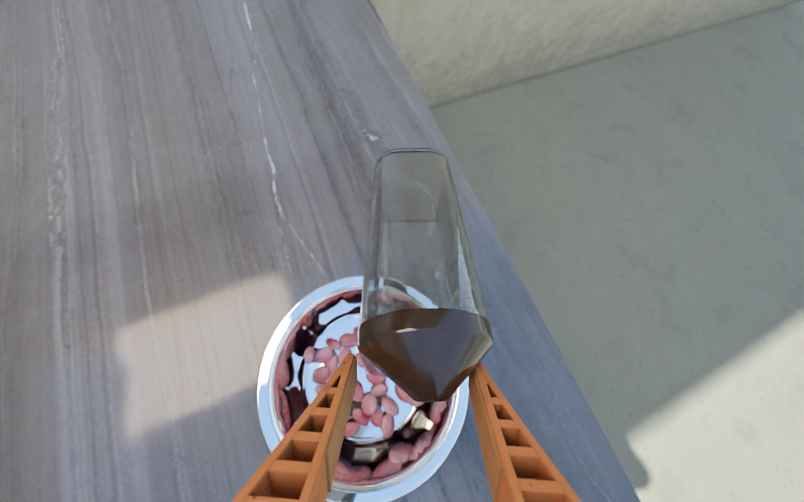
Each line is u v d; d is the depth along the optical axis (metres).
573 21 1.489
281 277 0.403
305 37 0.554
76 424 0.325
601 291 1.354
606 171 1.593
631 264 1.419
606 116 1.730
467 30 1.258
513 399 0.384
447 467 0.351
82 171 0.421
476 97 1.665
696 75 1.948
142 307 0.371
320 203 0.445
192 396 0.346
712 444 1.186
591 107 1.741
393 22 1.084
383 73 0.546
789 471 1.185
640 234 1.482
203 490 0.319
